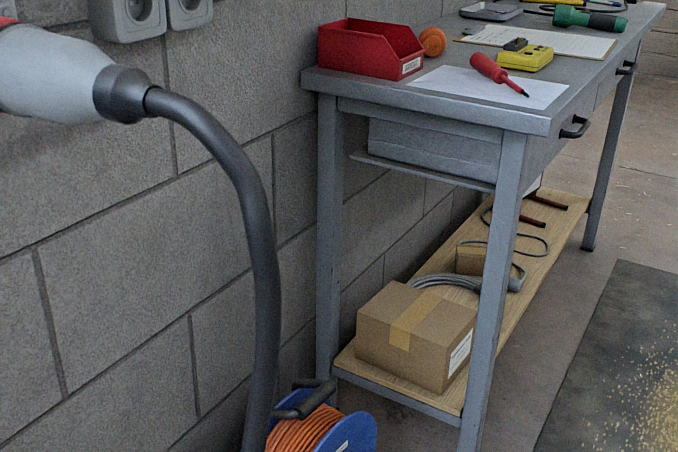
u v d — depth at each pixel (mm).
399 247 1901
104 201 895
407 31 1213
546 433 1566
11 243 787
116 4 772
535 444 1535
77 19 786
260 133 1167
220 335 1222
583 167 3052
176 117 510
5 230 775
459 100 1065
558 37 1494
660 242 2430
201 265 1118
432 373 1394
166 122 958
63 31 774
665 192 2827
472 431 1365
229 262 1186
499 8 1788
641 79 4450
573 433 1568
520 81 1169
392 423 1589
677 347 1871
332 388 1180
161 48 913
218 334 1215
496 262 1179
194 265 1101
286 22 1148
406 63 1160
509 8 1775
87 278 905
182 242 1059
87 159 852
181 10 865
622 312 2017
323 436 1168
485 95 1088
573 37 1498
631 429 1585
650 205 2708
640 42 2012
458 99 1067
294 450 1159
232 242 1178
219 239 1143
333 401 1584
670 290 2134
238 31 1044
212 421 1275
